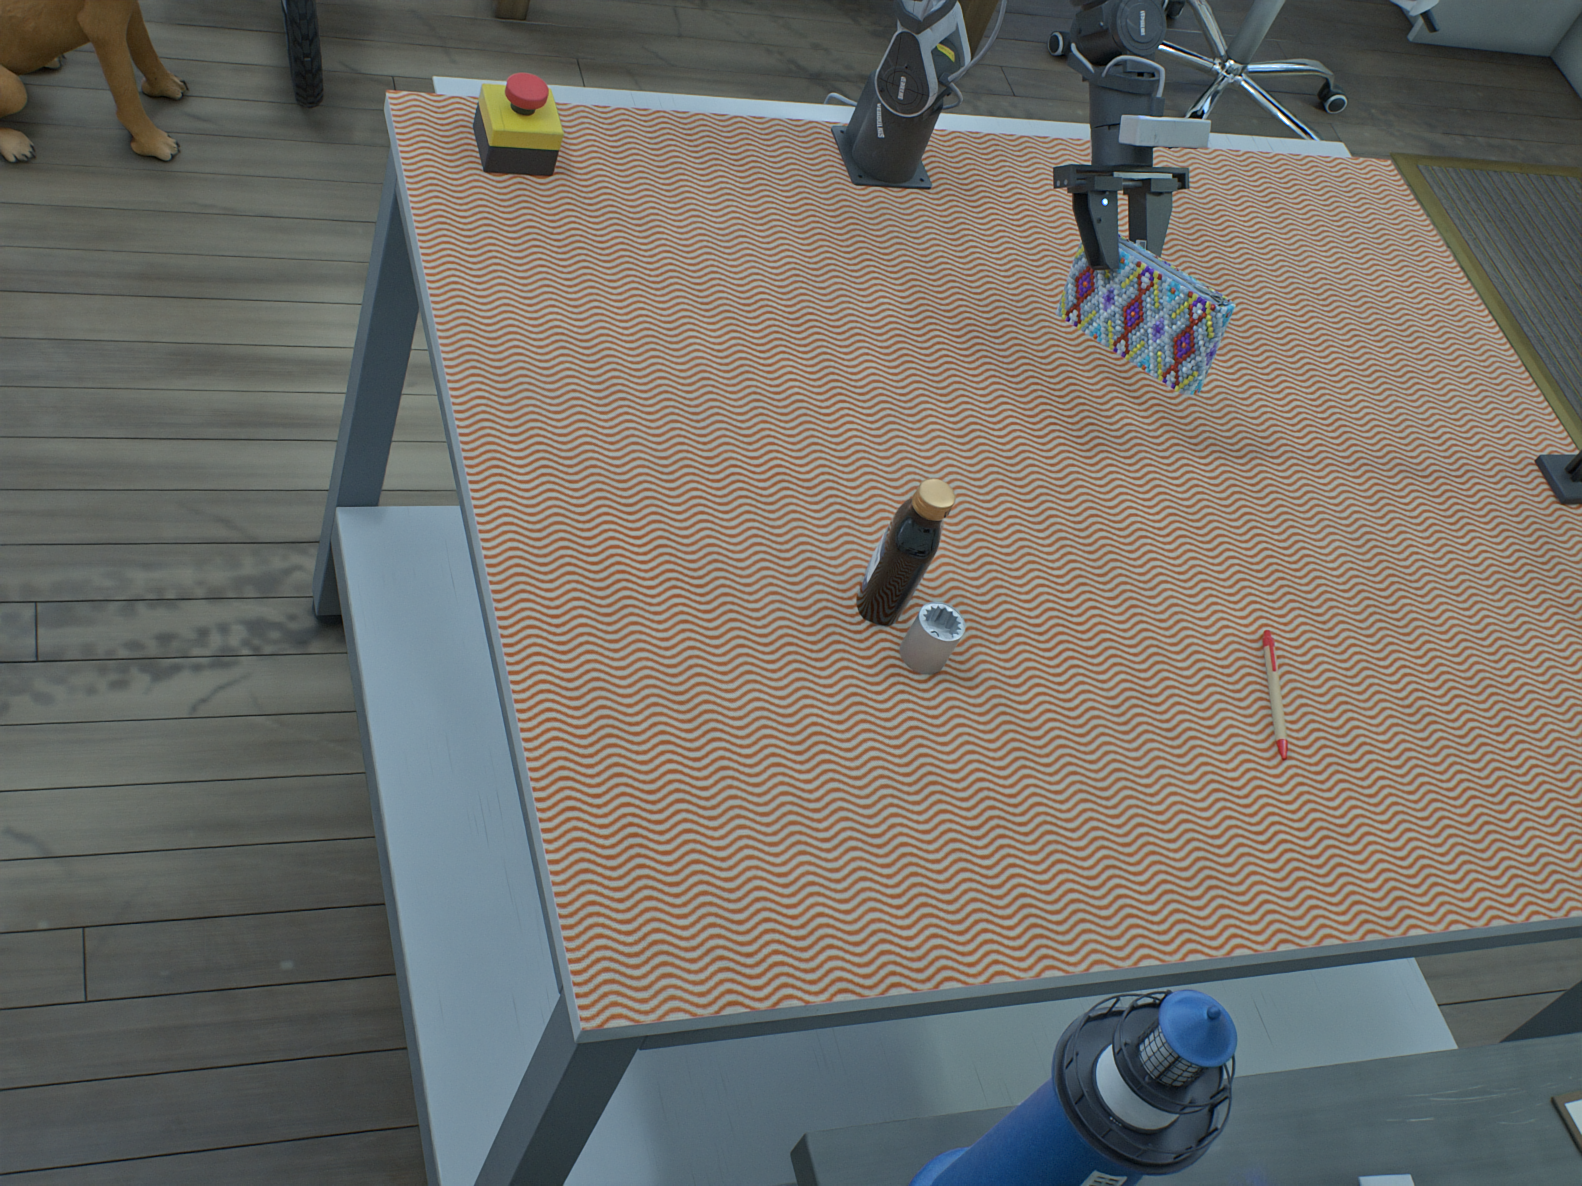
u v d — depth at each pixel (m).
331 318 2.747
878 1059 1.976
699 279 1.802
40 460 2.447
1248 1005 2.150
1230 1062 2.095
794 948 1.375
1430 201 3.774
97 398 2.536
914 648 1.557
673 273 1.797
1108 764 1.567
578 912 1.344
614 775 1.425
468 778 2.050
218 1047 2.034
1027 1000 1.479
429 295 1.688
